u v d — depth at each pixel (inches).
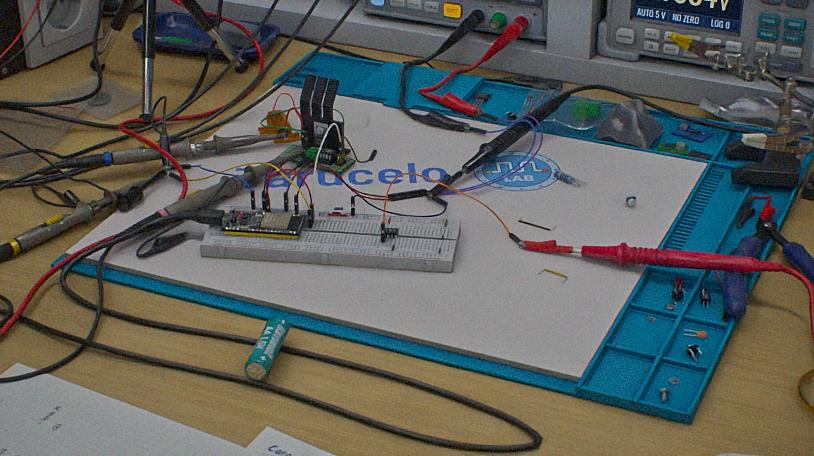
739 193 42.74
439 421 33.77
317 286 38.16
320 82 43.74
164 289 38.41
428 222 40.26
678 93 48.27
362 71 50.19
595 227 40.71
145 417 33.89
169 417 33.93
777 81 43.05
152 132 46.53
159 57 51.57
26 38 50.08
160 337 36.72
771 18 46.38
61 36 51.14
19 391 34.76
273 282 38.33
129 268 38.98
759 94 47.16
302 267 38.96
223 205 41.11
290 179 43.16
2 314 37.54
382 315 36.98
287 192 40.53
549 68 49.74
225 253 39.31
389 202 41.96
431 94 47.36
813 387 34.84
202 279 38.47
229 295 37.99
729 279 37.56
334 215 40.54
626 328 36.79
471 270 38.80
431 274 38.64
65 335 36.43
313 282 38.32
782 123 42.71
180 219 41.17
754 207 42.03
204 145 44.22
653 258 38.30
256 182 42.62
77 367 35.63
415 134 45.66
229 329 37.02
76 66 50.94
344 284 38.24
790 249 39.21
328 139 44.13
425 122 46.20
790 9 46.12
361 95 47.98
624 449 32.88
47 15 48.89
